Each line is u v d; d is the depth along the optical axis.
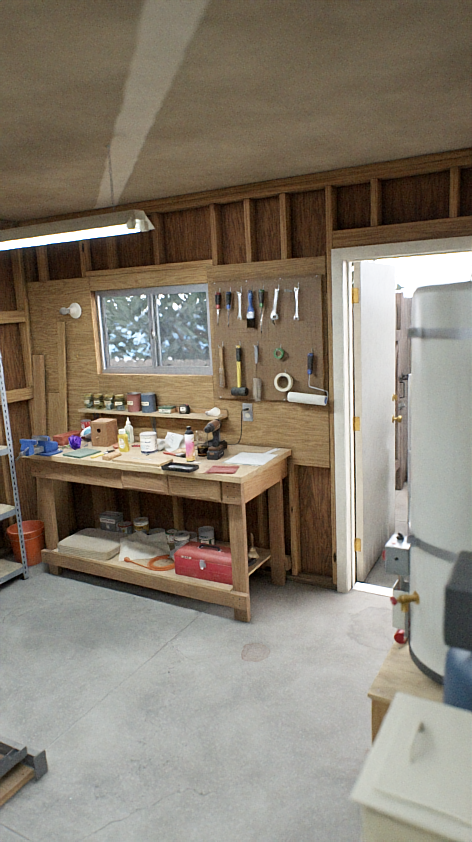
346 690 2.783
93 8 1.388
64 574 4.173
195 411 4.000
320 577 3.847
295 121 2.338
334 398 3.488
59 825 2.129
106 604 3.715
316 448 3.624
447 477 1.869
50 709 2.756
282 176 3.349
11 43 1.544
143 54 1.652
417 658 2.112
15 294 4.594
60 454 3.873
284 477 3.710
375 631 3.262
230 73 1.820
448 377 1.810
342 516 3.614
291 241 3.535
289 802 2.176
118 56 1.657
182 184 3.427
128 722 2.642
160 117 2.205
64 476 3.884
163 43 1.590
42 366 4.611
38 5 1.361
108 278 4.163
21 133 2.312
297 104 2.138
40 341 4.612
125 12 1.414
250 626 3.377
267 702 2.727
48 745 2.526
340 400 3.476
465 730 1.324
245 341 3.696
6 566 4.114
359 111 2.254
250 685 2.855
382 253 3.197
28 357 4.657
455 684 1.483
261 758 2.394
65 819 2.153
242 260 3.724
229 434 3.916
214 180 3.363
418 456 1.981
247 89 1.963
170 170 3.063
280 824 2.087
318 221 3.437
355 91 2.034
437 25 1.566
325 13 1.469
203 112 2.173
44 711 2.744
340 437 3.520
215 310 3.759
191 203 3.723
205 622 3.444
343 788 2.226
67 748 2.503
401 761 1.245
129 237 4.116
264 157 2.891
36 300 4.548
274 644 3.187
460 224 2.990
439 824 1.107
